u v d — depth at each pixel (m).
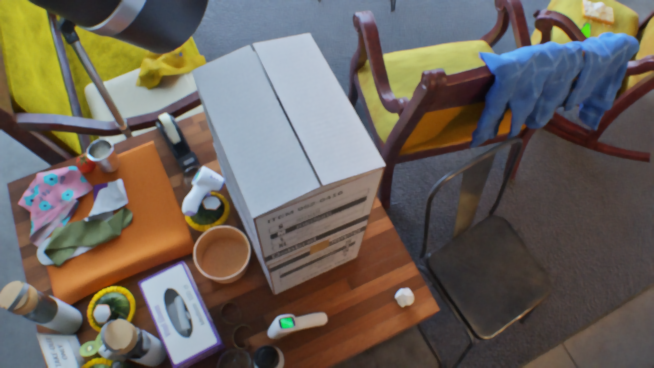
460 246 1.725
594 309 2.100
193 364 1.220
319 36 2.712
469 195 1.557
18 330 1.935
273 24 2.734
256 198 0.840
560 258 2.200
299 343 1.260
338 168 0.863
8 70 1.432
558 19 1.976
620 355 2.025
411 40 2.737
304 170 0.852
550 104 1.591
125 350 0.975
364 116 2.487
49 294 1.275
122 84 1.954
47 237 1.342
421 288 1.343
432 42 2.740
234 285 1.318
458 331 2.030
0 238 2.105
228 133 0.895
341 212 0.994
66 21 1.117
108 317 1.194
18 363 1.877
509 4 2.001
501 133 2.090
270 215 0.849
